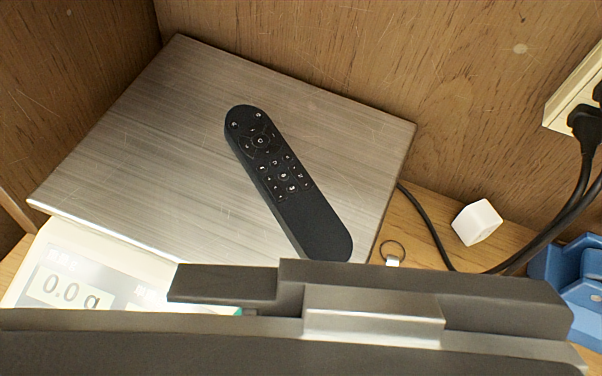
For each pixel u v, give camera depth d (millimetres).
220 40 504
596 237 454
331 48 454
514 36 377
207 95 461
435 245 529
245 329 78
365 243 394
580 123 361
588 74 350
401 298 81
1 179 397
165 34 531
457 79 427
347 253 372
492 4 363
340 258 369
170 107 448
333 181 423
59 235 404
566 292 450
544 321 86
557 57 378
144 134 428
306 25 444
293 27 452
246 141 417
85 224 379
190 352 72
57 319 77
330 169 430
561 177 473
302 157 434
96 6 421
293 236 375
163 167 412
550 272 474
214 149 428
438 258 521
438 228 541
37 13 366
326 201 395
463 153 497
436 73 430
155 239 376
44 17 374
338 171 430
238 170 419
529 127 440
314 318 77
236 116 433
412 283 85
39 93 397
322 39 449
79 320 77
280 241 386
